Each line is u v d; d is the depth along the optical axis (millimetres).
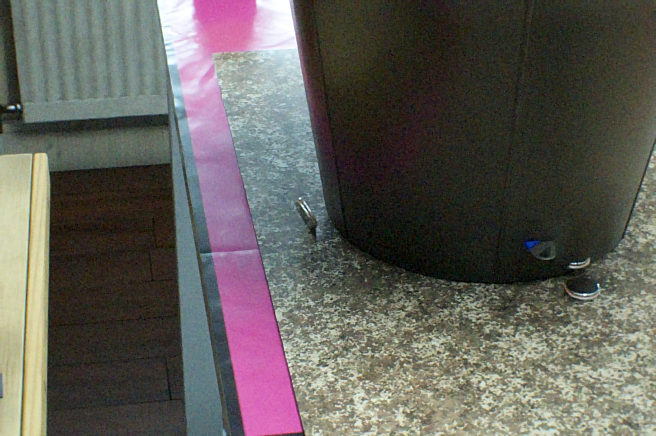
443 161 831
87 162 2971
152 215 2799
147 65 2794
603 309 862
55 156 2950
